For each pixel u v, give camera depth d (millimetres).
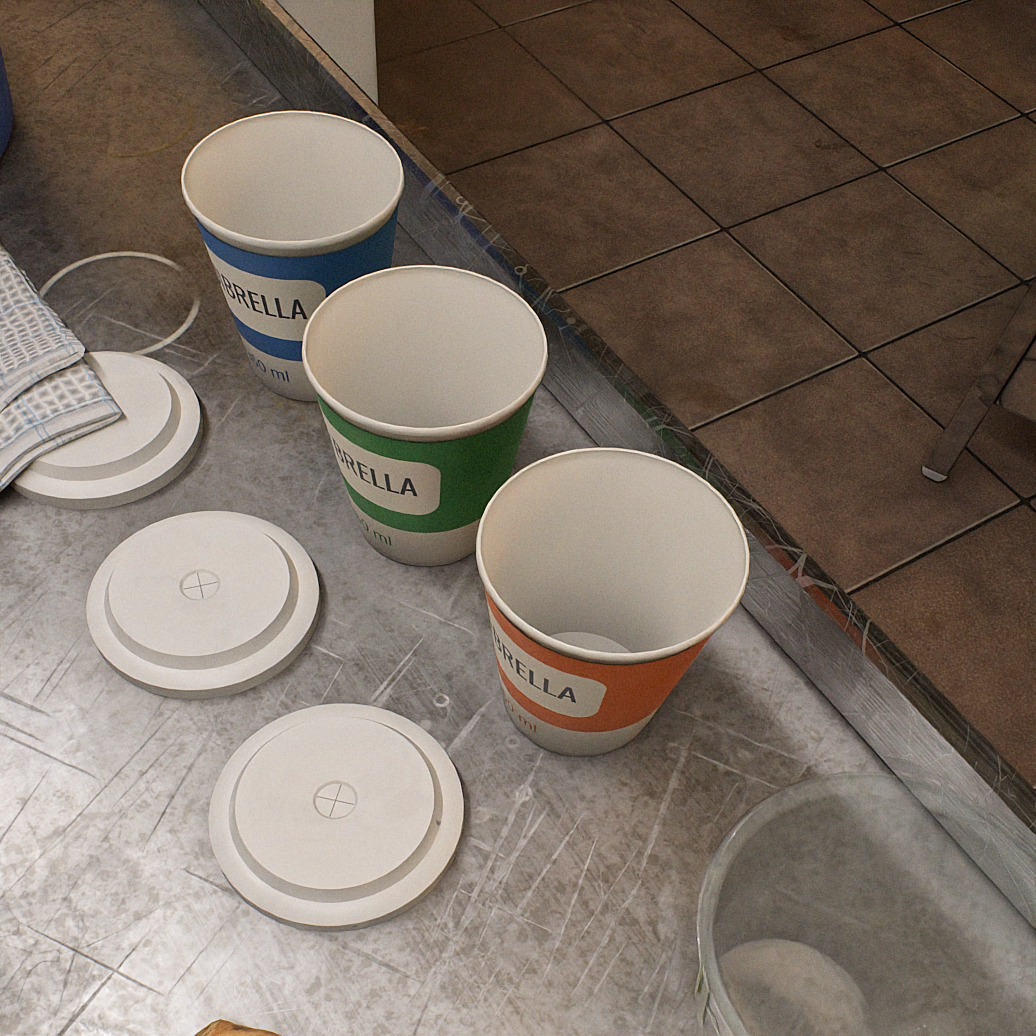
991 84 2057
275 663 466
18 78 676
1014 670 1401
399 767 434
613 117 1952
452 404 502
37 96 668
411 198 592
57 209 617
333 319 443
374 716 452
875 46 2104
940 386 1650
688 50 2068
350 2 1107
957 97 2031
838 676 461
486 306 455
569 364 531
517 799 448
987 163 1934
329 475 529
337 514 518
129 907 418
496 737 462
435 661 479
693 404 1608
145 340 569
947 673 1394
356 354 466
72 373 521
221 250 470
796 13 2149
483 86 1980
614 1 2141
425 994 407
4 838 430
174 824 436
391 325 466
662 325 1689
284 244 452
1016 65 2093
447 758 447
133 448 510
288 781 429
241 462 531
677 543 423
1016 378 1381
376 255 483
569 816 446
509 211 1809
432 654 481
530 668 392
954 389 1648
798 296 1740
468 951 416
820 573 454
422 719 465
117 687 466
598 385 517
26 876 423
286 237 542
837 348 1681
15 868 424
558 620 479
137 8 720
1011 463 1579
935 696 426
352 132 498
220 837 423
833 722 473
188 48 700
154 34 706
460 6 2104
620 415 512
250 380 558
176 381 541
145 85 679
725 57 2062
